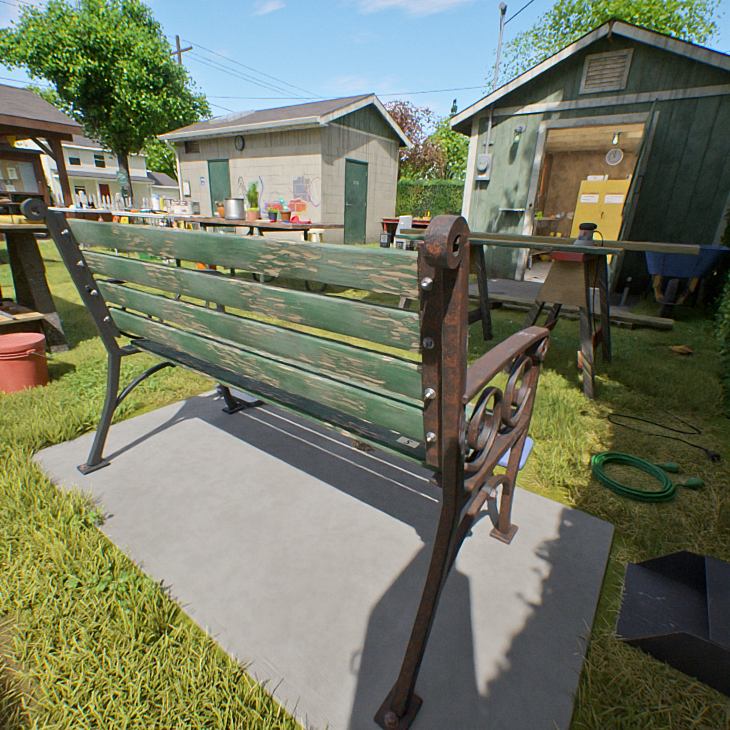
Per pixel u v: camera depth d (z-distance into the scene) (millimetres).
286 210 4068
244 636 910
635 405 2102
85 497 1317
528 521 1289
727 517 1278
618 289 5480
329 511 1298
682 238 4959
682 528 1279
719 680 840
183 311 1039
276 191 10159
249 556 1119
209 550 1134
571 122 5283
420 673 851
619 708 784
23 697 790
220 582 1039
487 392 753
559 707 801
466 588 1049
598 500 1359
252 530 1210
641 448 1711
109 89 13403
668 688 845
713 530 1262
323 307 727
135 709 756
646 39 4539
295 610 974
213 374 1185
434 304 578
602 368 2549
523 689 829
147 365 2363
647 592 1062
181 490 1367
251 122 9935
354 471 1503
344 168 9816
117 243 1069
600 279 2569
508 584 1065
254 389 1096
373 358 716
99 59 12283
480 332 3242
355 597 1013
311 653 881
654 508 1382
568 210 9302
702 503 1400
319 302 727
